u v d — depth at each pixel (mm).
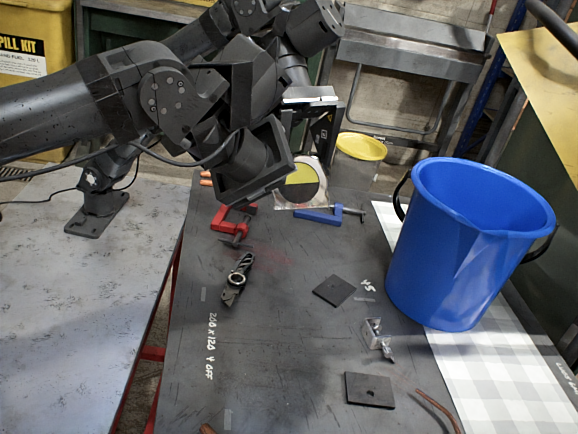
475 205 1043
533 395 870
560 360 963
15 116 380
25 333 792
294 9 670
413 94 3381
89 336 812
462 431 779
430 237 878
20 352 761
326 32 666
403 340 924
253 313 905
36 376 732
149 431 1356
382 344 875
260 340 855
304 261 1066
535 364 938
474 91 3403
